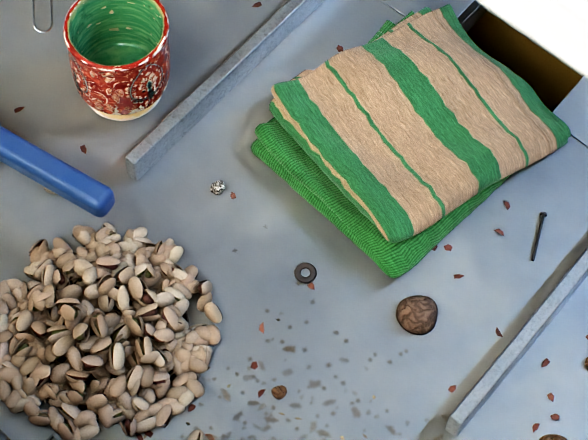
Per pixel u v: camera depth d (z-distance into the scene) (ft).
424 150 3.628
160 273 3.503
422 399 3.427
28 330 3.431
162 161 3.717
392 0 3.989
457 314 3.537
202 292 3.484
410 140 3.645
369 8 3.973
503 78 3.769
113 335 3.398
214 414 3.392
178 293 3.465
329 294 3.552
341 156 3.592
